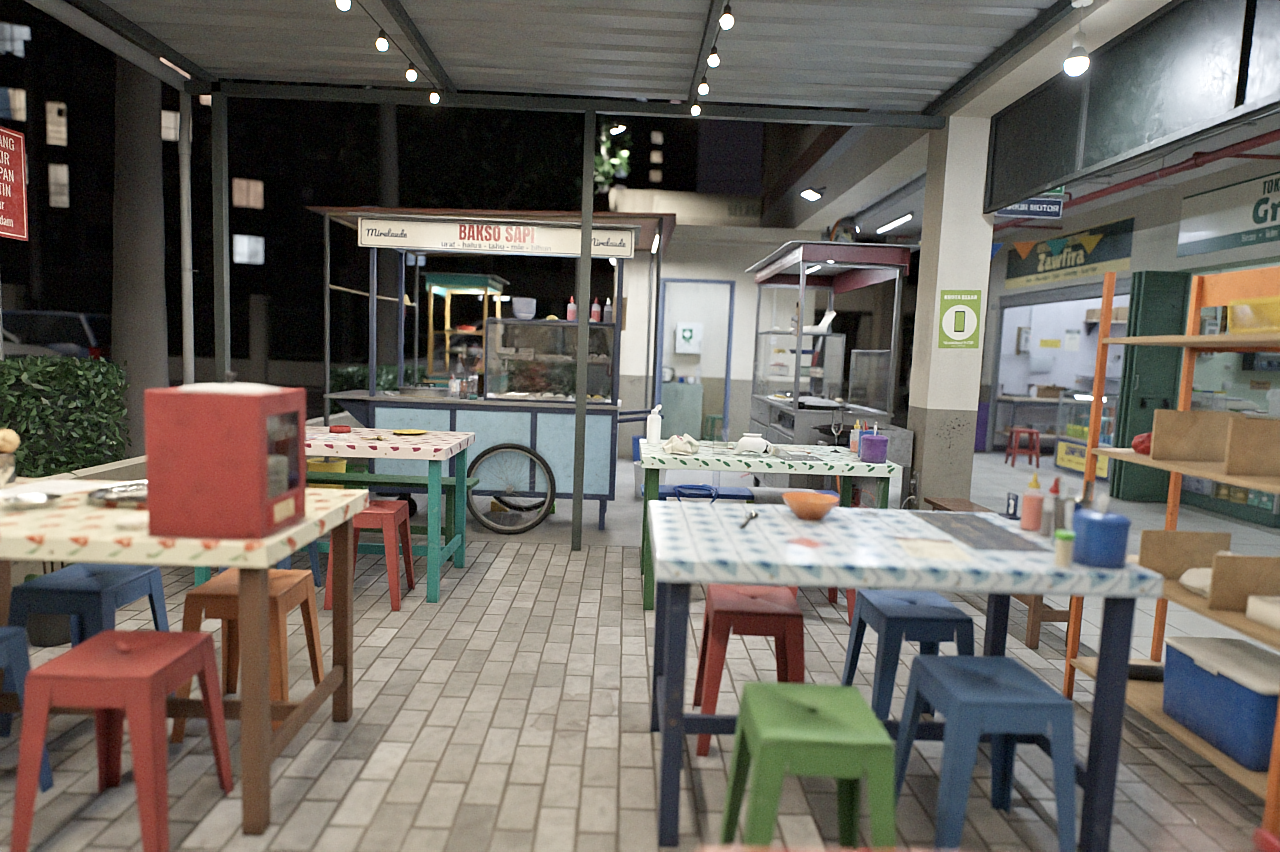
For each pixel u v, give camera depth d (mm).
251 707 1849
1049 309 10810
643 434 8516
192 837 1871
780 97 4437
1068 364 10894
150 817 1735
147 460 1780
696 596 3882
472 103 4388
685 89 4349
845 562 1823
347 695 2451
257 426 1775
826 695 1765
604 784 2171
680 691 1862
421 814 2000
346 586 2414
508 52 3907
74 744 2267
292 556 4307
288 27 3704
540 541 4853
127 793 2037
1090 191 7654
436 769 2215
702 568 1795
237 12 3582
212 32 3804
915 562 1849
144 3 3499
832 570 1801
